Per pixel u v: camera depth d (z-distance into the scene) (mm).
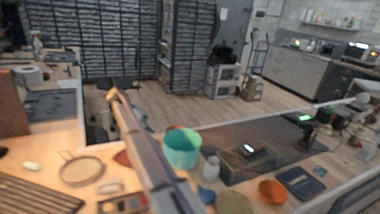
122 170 907
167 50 3717
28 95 1357
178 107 3254
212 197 826
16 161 881
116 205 751
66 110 1280
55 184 803
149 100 3350
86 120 2633
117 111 758
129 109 690
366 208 1907
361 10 3578
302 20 4431
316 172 1045
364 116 1713
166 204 421
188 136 1058
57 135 1064
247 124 1395
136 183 854
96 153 982
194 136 1036
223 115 3195
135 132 639
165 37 3724
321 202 891
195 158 953
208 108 3347
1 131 975
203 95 3793
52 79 1671
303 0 4471
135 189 827
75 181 793
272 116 1547
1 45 2109
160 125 2736
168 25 3519
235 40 4728
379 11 3365
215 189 875
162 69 4096
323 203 915
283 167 1052
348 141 1322
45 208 690
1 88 896
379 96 2047
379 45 3419
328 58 3800
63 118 1200
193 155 918
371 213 1863
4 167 845
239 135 1263
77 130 1121
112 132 2475
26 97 1331
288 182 955
